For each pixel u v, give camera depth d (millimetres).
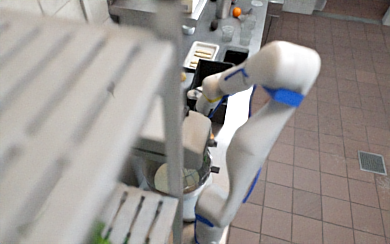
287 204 2038
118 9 1022
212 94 831
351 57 3176
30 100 235
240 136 631
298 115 2599
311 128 2500
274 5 2252
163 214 562
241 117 1372
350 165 2255
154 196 587
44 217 171
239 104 1429
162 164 1095
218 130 1318
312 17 3729
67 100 235
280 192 2097
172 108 378
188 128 790
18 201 177
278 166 2241
